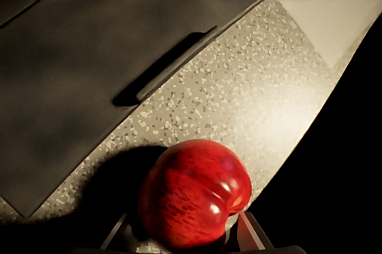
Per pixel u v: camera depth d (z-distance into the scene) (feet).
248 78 0.660
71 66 0.345
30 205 0.313
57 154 0.333
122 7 0.373
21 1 0.321
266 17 0.696
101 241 0.521
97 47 0.359
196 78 0.614
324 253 4.483
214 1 0.425
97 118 0.355
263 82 0.674
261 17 0.690
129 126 0.559
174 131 0.590
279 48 0.702
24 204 0.310
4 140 0.307
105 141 0.541
